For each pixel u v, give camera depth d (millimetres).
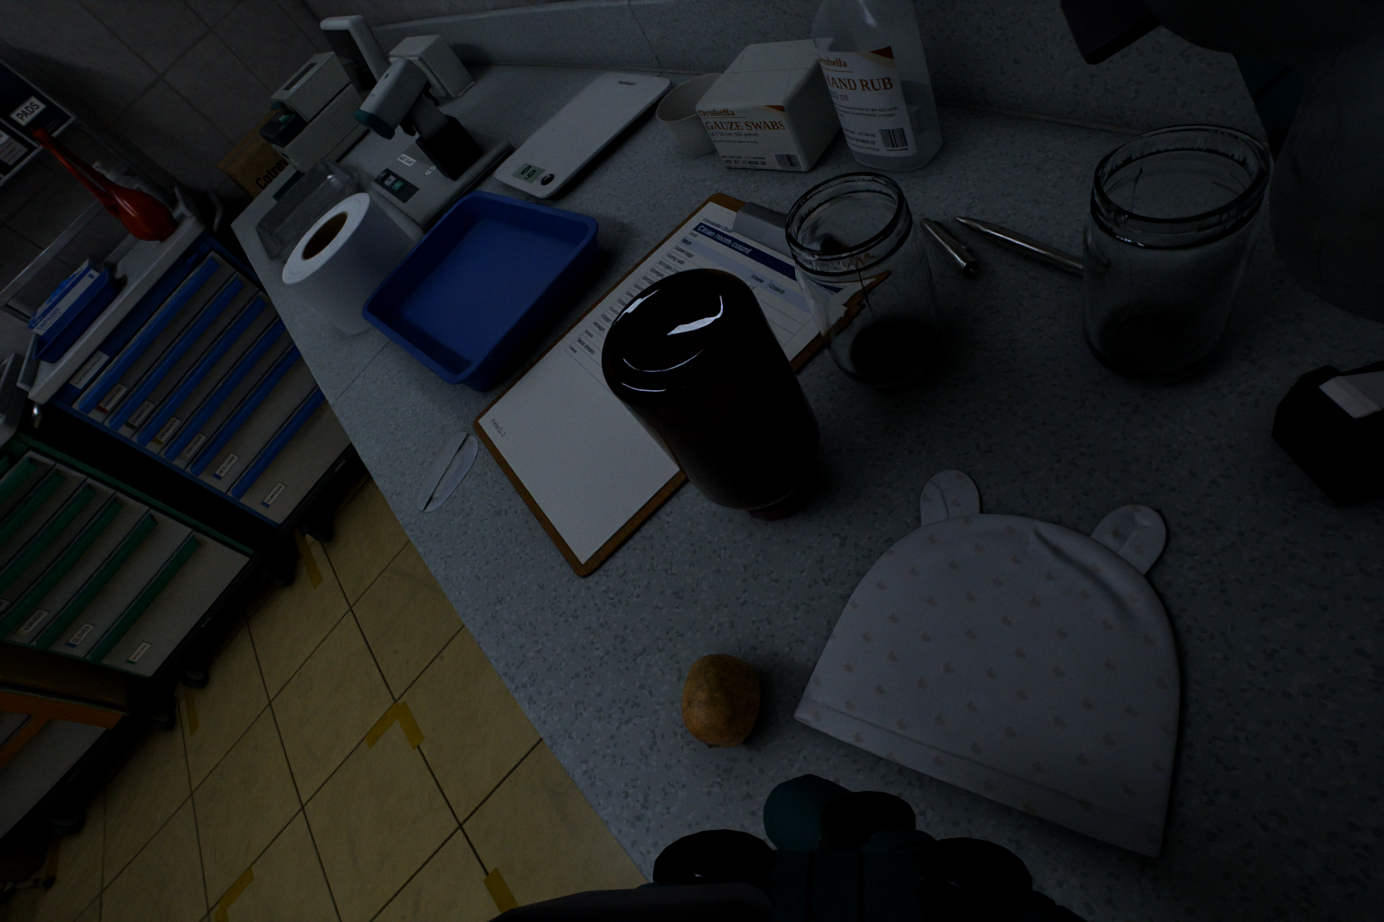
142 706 2078
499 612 492
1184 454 326
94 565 1748
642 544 464
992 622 323
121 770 2155
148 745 2152
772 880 134
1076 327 392
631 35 813
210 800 1858
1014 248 436
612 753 395
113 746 2255
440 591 1842
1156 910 244
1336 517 280
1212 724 265
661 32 765
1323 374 255
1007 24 450
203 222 1586
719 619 409
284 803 1713
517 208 730
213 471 1843
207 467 1826
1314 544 279
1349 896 226
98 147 1713
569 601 468
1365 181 60
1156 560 307
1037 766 281
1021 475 365
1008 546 340
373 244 779
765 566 413
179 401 1673
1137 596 299
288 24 1846
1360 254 64
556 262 694
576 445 536
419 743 1607
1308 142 66
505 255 754
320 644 1980
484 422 607
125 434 1646
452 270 798
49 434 1611
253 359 1753
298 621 2083
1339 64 66
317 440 2013
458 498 579
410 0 1270
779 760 349
